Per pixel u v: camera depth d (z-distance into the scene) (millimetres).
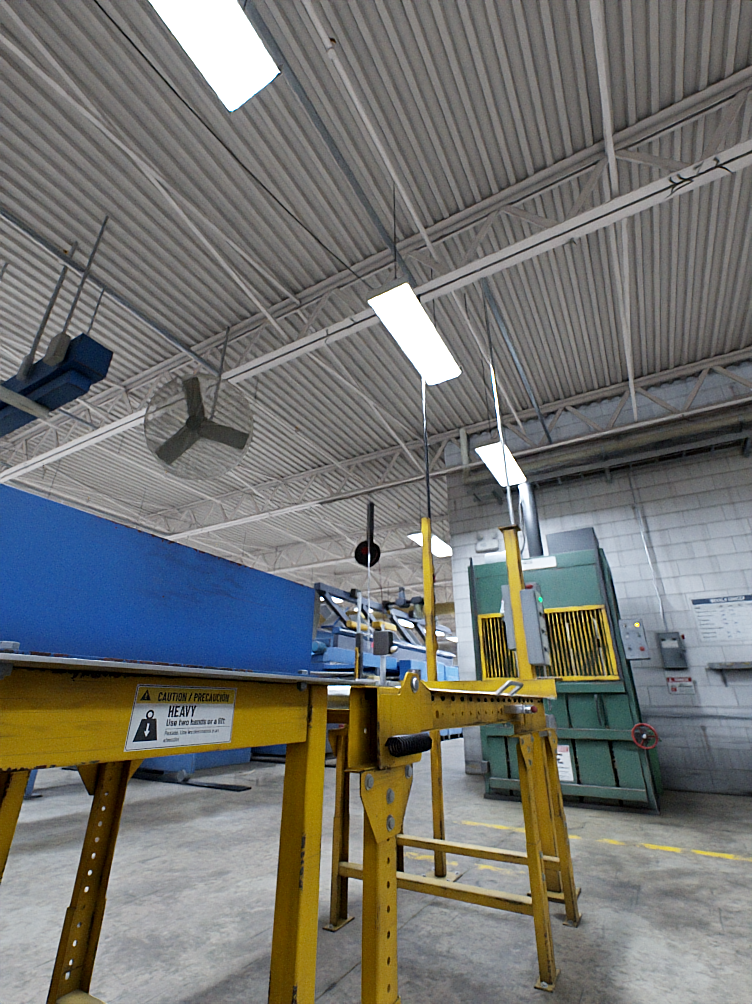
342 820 2040
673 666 5112
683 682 5128
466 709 1388
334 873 1909
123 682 524
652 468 6104
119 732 510
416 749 896
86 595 499
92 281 4053
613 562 5926
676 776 4874
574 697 4285
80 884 1110
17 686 437
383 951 762
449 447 7835
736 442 5522
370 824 796
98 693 499
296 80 2738
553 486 6601
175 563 605
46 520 479
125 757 510
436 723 1187
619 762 3946
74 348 3572
